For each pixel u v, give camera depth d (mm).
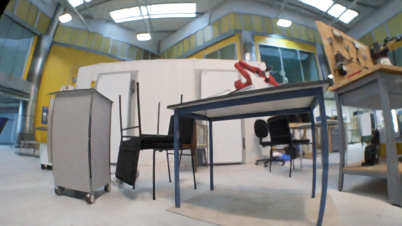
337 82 1107
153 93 3402
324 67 7378
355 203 673
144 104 3361
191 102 1011
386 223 426
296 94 731
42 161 1585
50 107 1013
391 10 5217
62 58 6338
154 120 3337
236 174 2248
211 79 3386
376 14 5721
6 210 537
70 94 1026
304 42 7520
